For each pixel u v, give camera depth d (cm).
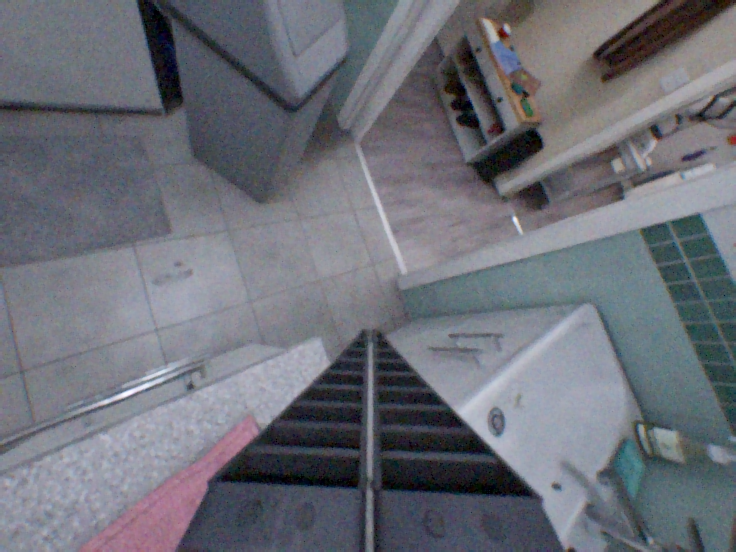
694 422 65.4
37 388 78.4
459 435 7.8
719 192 53.4
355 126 156.4
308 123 98.8
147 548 20.4
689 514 52.9
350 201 149.4
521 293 93.5
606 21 151.6
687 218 58.5
